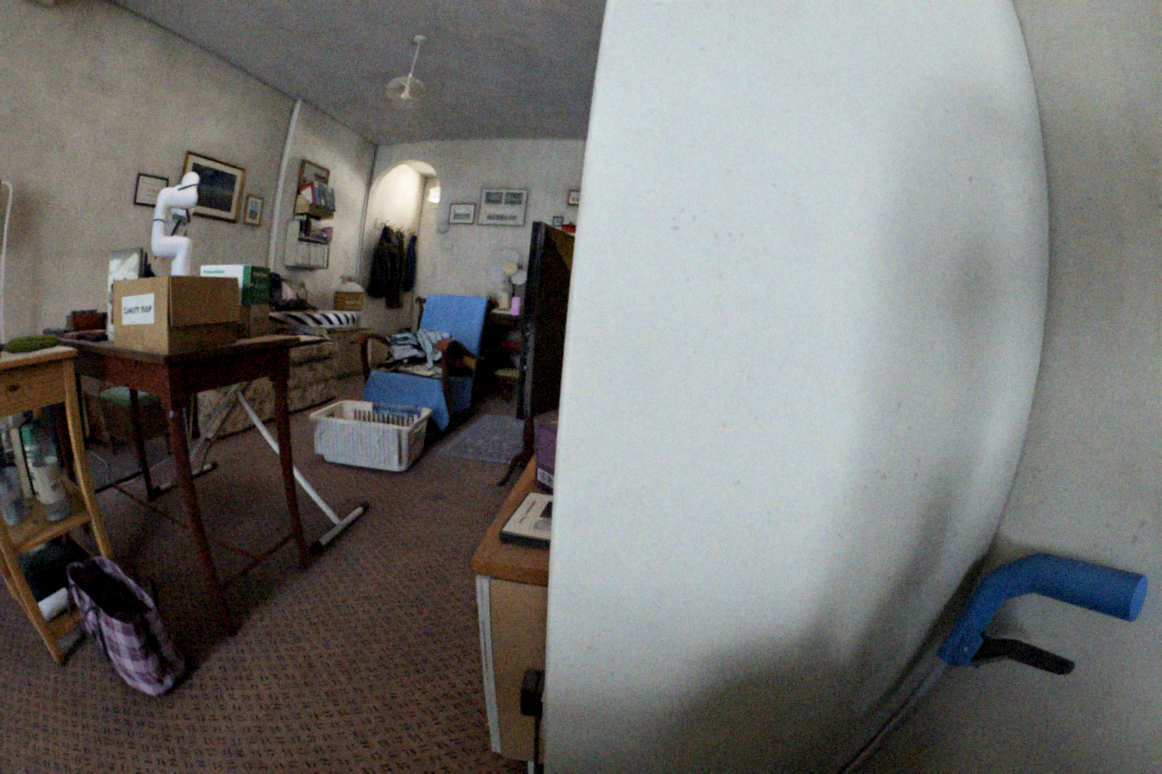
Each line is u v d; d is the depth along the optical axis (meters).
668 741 0.276
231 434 1.869
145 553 0.766
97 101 0.809
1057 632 0.152
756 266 0.211
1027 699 0.153
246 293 0.788
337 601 0.931
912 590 0.246
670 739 0.275
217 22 1.232
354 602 0.948
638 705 0.267
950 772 0.186
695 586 0.245
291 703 0.567
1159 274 0.105
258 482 1.446
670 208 0.206
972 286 0.207
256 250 2.673
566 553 0.242
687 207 0.206
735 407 0.224
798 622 0.250
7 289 0.586
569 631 0.254
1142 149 0.096
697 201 0.205
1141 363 0.124
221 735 0.409
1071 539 0.165
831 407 0.223
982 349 0.214
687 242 0.209
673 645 0.254
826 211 0.204
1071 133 0.153
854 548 0.239
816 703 0.267
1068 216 0.176
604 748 0.279
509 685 0.510
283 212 2.822
